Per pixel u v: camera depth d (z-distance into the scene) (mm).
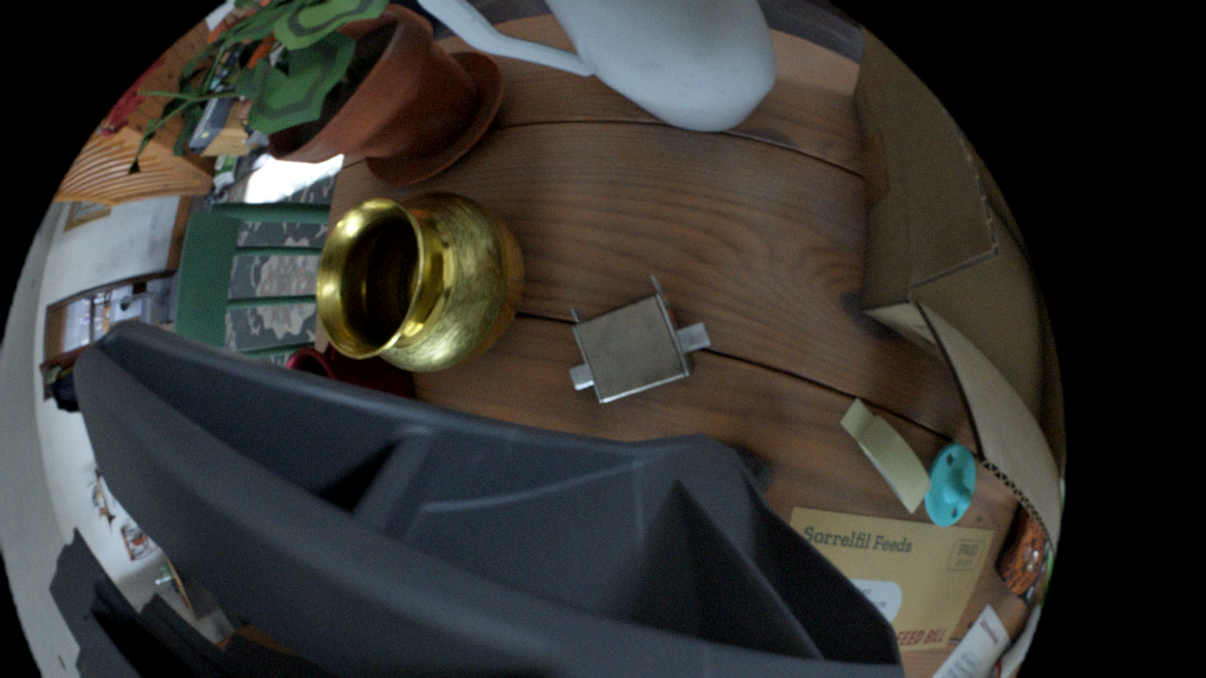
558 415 264
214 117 950
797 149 143
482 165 239
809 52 89
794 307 180
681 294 209
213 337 363
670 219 199
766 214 170
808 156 141
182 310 304
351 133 157
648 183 197
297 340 1547
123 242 1677
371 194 289
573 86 191
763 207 170
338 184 304
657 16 62
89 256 1263
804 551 54
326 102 163
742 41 64
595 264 227
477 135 215
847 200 138
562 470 54
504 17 750
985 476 116
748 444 213
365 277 245
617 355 208
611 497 59
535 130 214
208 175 1596
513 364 269
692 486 71
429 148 230
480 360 280
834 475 189
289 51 56
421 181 264
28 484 674
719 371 211
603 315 205
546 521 51
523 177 230
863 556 184
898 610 170
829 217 150
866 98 71
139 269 2052
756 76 87
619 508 58
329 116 165
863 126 97
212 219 282
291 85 68
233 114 1068
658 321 193
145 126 463
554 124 208
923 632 155
